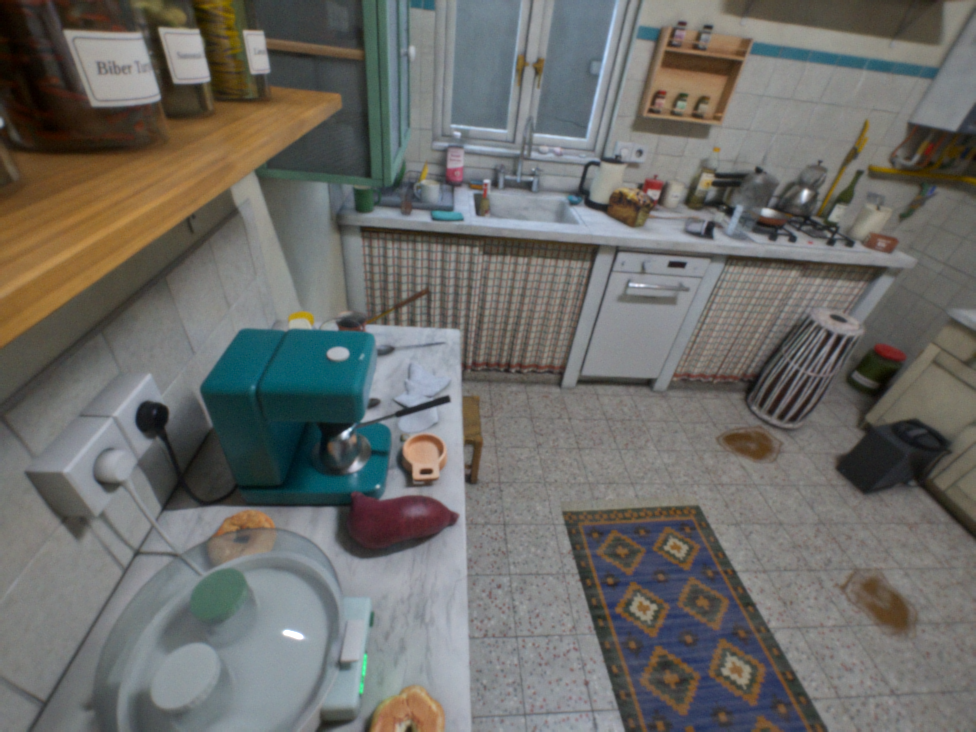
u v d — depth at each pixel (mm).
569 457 2019
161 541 641
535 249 1934
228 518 656
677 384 2504
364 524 637
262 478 669
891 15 1956
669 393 2486
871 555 1770
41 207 250
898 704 1352
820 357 2098
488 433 2087
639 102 2096
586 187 2307
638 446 2123
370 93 891
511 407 2251
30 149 331
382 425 818
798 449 2227
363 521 640
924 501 2034
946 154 2219
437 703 503
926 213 2549
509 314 2132
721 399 2493
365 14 814
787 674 1382
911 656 1470
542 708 1248
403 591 621
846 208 2287
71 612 514
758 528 1817
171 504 690
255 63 564
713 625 1479
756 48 1994
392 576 636
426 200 1856
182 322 712
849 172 2371
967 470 1897
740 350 2342
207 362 794
